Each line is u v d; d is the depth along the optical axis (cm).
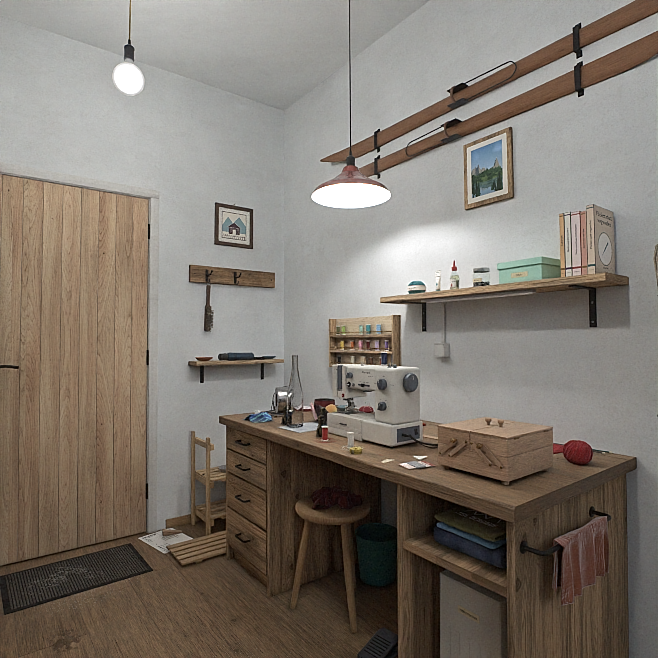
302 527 216.9
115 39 258.9
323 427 182.2
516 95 191.8
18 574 223.0
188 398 292.3
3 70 237.8
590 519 136.7
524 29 189.2
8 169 237.1
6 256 236.8
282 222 338.7
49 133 249.9
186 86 297.6
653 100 151.7
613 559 145.7
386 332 250.1
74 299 255.3
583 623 132.5
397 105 247.7
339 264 285.6
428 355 227.6
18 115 241.4
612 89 161.9
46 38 250.1
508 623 112.5
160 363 282.5
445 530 137.9
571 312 172.5
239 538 221.5
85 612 192.8
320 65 285.9
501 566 122.6
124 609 195.2
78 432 254.4
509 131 192.2
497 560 123.0
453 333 215.8
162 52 271.4
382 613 192.3
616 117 160.8
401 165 244.6
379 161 255.2
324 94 301.5
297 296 323.0
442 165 222.6
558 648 123.6
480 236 204.9
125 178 273.3
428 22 231.0
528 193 187.0
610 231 157.6
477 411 204.5
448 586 137.9
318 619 188.3
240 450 229.7
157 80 286.4
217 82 304.1
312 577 219.4
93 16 239.9
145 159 280.7
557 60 178.0
